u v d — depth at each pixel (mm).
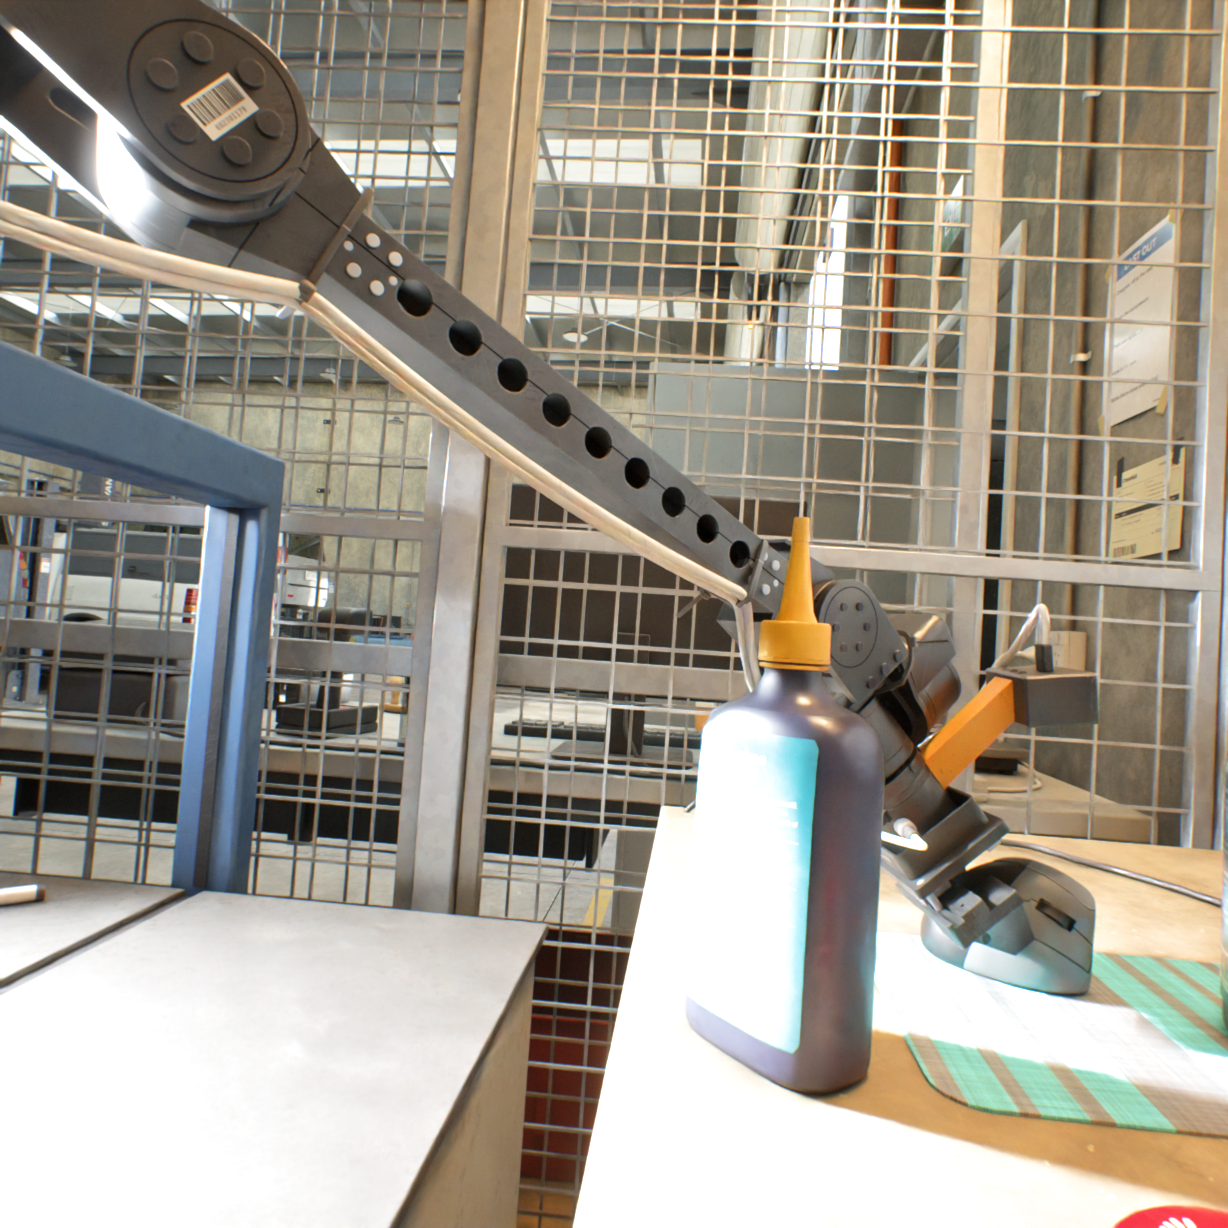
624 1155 324
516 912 3235
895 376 2852
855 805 383
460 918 968
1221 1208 320
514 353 390
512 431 407
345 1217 476
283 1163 518
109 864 3449
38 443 680
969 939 478
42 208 11194
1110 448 1451
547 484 387
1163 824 1215
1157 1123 372
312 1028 687
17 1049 626
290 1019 700
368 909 975
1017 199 1067
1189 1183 334
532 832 1305
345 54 7649
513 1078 865
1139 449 1353
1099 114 1582
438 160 9365
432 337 367
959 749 544
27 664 7981
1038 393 1790
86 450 726
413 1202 542
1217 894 770
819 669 415
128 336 16172
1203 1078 416
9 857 3452
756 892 395
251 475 992
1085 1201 317
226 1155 522
